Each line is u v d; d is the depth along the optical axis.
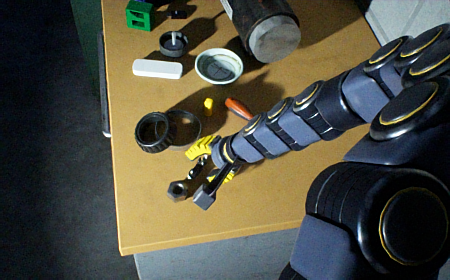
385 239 0.203
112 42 0.918
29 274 1.603
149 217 0.700
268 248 0.832
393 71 0.345
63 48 2.267
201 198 0.580
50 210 1.752
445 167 0.217
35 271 1.611
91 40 1.684
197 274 0.874
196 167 0.755
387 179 0.206
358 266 0.205
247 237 0.762
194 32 0.957
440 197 0.211
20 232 1.690
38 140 1.935
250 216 0.717
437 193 0.211
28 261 1.630
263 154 0.579
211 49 0.898
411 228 0.203
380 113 0.262
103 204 1.787
